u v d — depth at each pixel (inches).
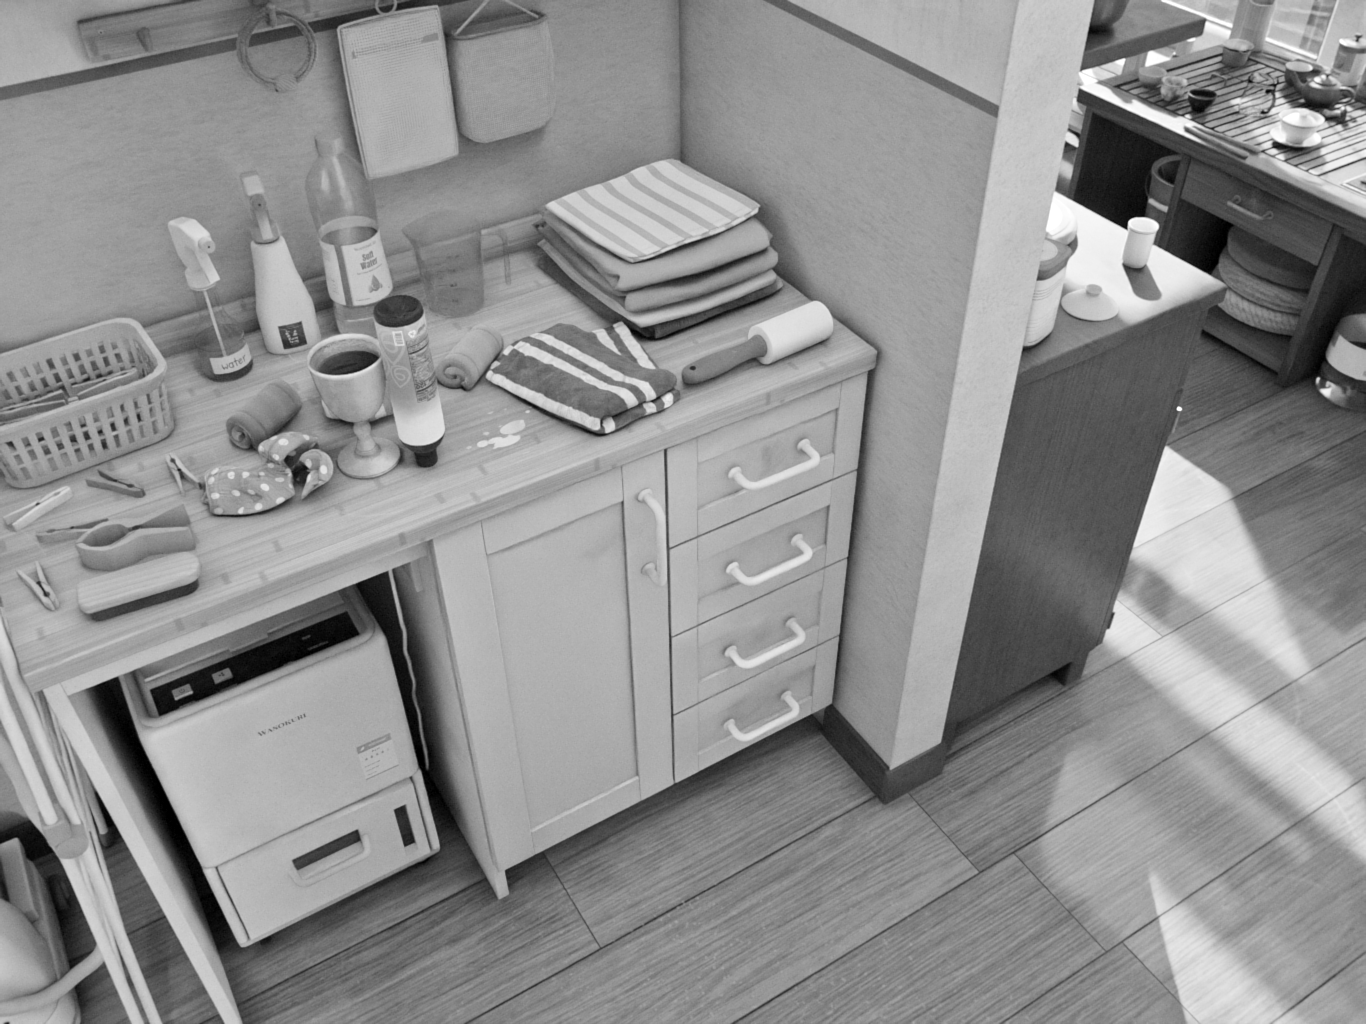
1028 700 86.31
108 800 54.11
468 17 61.81
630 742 71.93
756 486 61.55
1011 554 71.69
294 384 60.97
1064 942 72.45
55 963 68.06
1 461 53.73
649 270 61.12
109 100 55.26
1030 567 73.83
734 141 67.71
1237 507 101.37
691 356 62.27
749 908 74.47
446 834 78.77
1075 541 74.96
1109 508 74.84
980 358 58.04
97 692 63.80
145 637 48.71
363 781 68.03
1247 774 81.28
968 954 71.98
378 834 71.22
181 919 61.04
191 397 60.28
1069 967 71.27
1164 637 90.60
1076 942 72.44
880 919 73.77
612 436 57.37
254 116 59.04
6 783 73.83
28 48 52.43
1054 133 51.69
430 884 76.06
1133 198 132.88
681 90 70.73
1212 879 75.44
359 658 62.47
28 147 54.62
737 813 79.62
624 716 70.11
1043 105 50.35
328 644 62.34
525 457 56.29
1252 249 116.64
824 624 75.27
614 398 57.05
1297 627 91.14
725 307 64.72
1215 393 113.37
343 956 72.53
